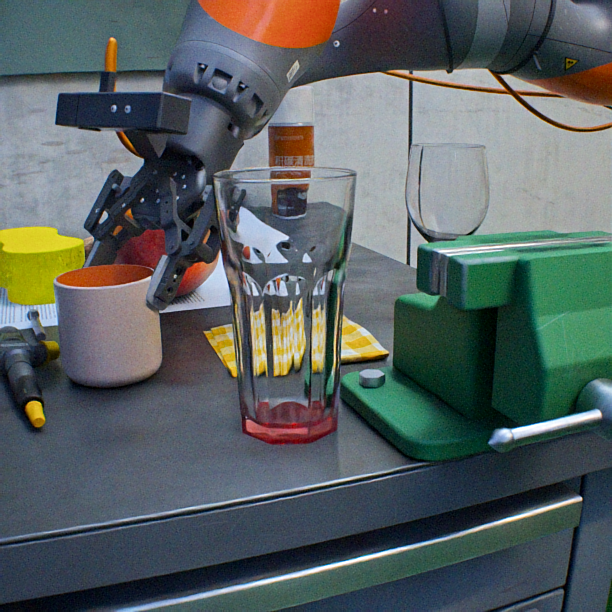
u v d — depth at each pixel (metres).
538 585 0.553
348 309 0.748
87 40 0.947
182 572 0.421
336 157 1.144
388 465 0.423
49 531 0.352
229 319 0.717
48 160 0.986
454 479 0.438
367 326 0.690
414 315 0.497
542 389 0.377
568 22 0.661
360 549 0.445
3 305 0.772
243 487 0.399
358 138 1.149
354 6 0.694
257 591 0.413
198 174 0.563
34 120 0.965
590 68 0.690
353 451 0.441
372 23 0.676
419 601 0.509
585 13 0.678
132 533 0.369
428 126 1.189
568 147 1.305
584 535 0.558
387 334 0.666
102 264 0.591
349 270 0.922
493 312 0.432
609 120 1.325
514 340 0.394
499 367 0.411
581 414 0.364
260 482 0.405
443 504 0.441
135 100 0.496
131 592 0.401
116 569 0.370
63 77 0.965
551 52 0.671
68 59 0.945
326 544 0.451
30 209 0.994
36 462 0.424
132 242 0.713
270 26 0.573
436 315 0.469
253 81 0.574
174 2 0.976
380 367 0.583
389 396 0.488
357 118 1.140
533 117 1.260
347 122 1.136
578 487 0.540
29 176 0.982
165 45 0.988
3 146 0.959
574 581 0.569
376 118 1.152
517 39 0.653
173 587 0.406
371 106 1.144
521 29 0.645
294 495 0.400
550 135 1.283
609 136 1.334
